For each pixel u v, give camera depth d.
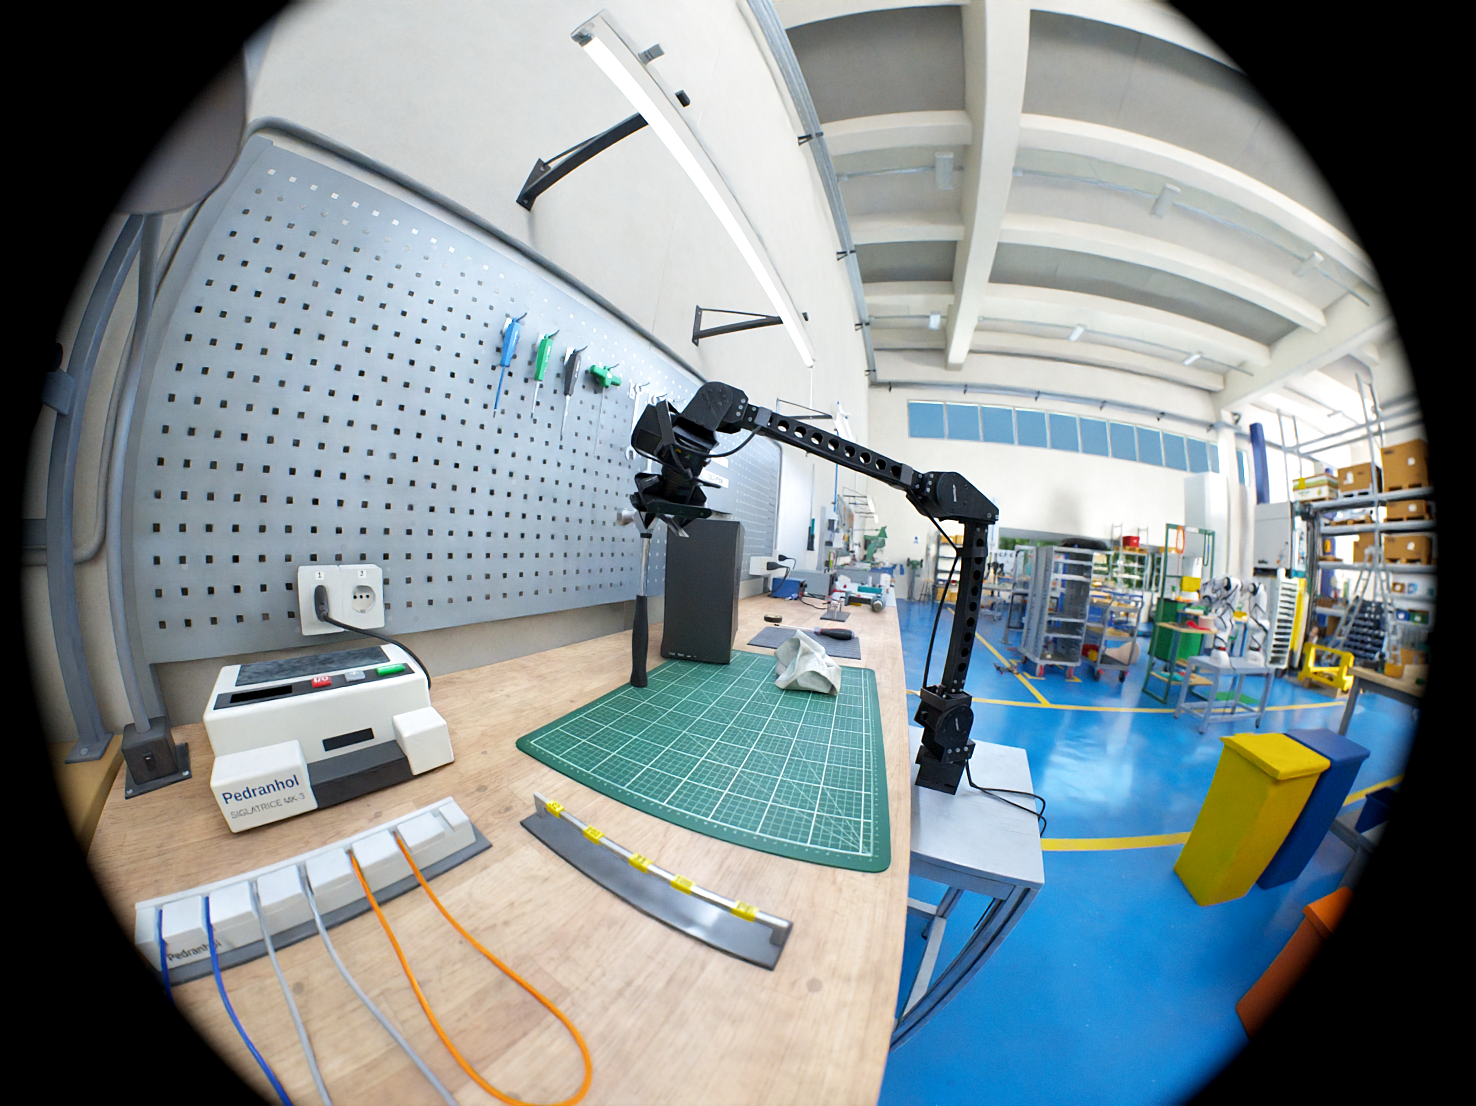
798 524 2.745
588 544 0.787
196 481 0.119
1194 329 2.848
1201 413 4.384
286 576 0.245
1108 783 1.081
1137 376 5.480
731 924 0.174
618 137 0.367
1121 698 2.027
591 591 0.808
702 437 0.500
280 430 0.215
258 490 0.201
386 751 0.241
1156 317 3.396
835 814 0.304
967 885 0.322
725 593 0.765
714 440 0.508
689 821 0.290
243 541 0.187
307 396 0.238
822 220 3.424
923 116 2.148
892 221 4.378
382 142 0.174
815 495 3.240
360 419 0.318
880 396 9.278
